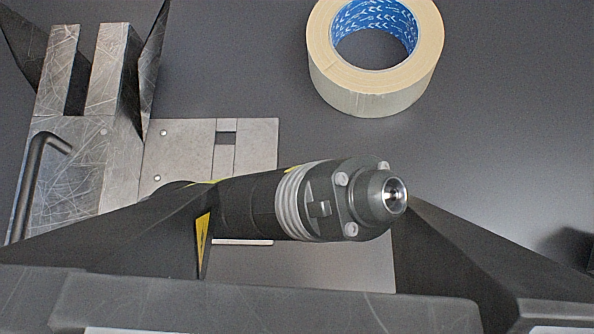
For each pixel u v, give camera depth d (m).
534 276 0.076
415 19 0.431
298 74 0.481
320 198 0.134
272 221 0.148
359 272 0.418
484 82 0.462
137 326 0.057
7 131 0.488
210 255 0.433
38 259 0.071
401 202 0.133
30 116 0.491
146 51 0.413
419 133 0.452
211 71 0.490
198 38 0.503
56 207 0.386
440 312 0.059
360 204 0.129
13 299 0.064
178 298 0.060
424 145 0.448
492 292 0.073
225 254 0.432
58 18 0.526
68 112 0.464
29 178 0.351
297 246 0.429
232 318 0.058
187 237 0.124
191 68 0.493
